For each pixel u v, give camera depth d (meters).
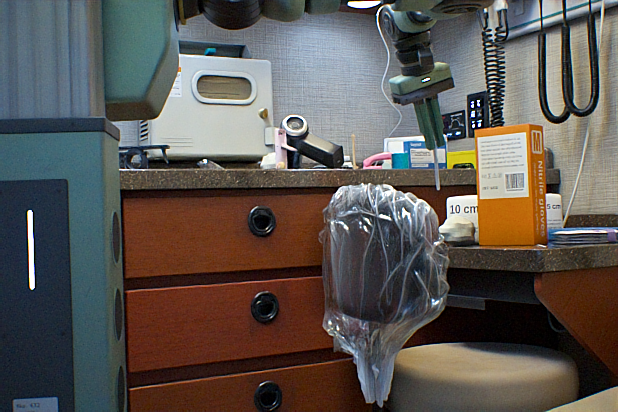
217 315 1.619
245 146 2.106
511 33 2.171
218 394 1.614
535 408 1.397
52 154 0.859
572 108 1.882
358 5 2.231
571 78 1.955
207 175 1.609
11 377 0.848
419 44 1.477
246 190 1.681
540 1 1.962
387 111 2.469
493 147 1.637
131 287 1.559
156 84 1.013
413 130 2.513
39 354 0.851
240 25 1.133
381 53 2.467
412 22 1.397
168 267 1.574
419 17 1.368
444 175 1.889
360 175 1.779
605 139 1.936
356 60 2.423
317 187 1.733
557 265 1.407
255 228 1.662
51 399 0.851
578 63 2.004
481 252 1.525
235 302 1.638
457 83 2.422
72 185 0.860
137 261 1.545
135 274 1.543
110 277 0.873
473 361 1.497
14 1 0.875
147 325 1.550
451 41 2.442
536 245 1.566
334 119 2.379
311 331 1.719
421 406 1.436
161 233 1.570
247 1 1.078
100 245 0.861
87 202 0.861
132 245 1.542
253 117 2.120
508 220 1.616
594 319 1.459
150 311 1.554
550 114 1.950
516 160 1.604
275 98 2.289
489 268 1.506
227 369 1.647
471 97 2.355
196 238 1.604
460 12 1.199
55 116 0.875
